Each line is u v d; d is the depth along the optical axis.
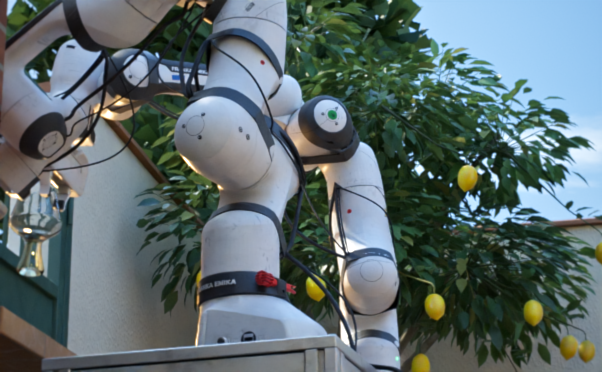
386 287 2.645
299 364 1.719
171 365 1.766
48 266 4.026
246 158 1.994
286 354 1.728
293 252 4.616
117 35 2.241
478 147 4.801
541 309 4.342
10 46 2.299
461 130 4.866
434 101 4.500
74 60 2.648
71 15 2.256
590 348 4.921
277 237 2.014
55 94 2.390
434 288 4.214
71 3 2.264
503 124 4.666
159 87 2.620
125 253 4.628
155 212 4.716
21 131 2.265
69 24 2.255
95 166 4.395
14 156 2.347
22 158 2.350
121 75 2.586
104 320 4.364
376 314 2.735
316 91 4.447
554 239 4.562
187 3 2.229
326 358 1.710
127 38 2.250
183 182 4.640
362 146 2.822
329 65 4.565
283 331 1.873
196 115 1.970
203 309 1.956
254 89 2.035
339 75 4.367
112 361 1.789
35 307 3.853
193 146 1.964
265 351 1.735
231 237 1.973
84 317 4.184
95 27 2.240
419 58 4.679
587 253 5.075
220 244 1.975
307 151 2.784
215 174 1.996
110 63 2.604
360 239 2.716
